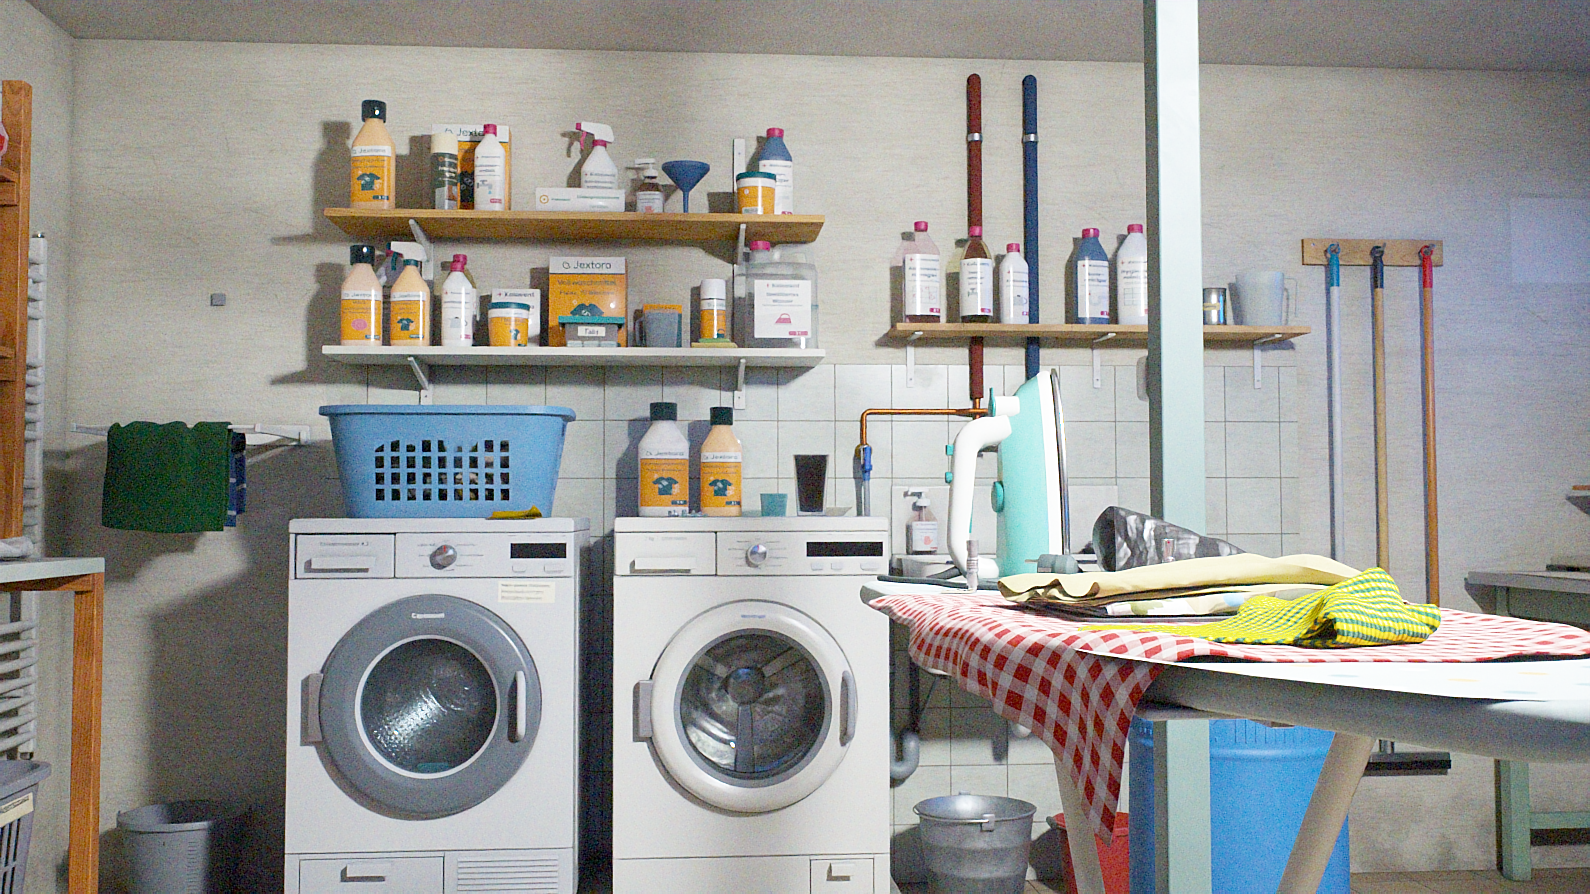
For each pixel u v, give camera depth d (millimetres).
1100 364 3958
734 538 3239
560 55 3880
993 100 3969
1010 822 3442
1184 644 832
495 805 3165
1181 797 1983
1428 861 3965
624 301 3736
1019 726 3684
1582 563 3819
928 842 3504
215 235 3787
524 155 3860
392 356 3600
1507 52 3925
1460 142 4069
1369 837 3955
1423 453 4018
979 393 3889
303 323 3794
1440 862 3967
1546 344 4061
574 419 3523
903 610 1308
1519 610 3832
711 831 3209
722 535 3237
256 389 3777
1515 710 649
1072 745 877
